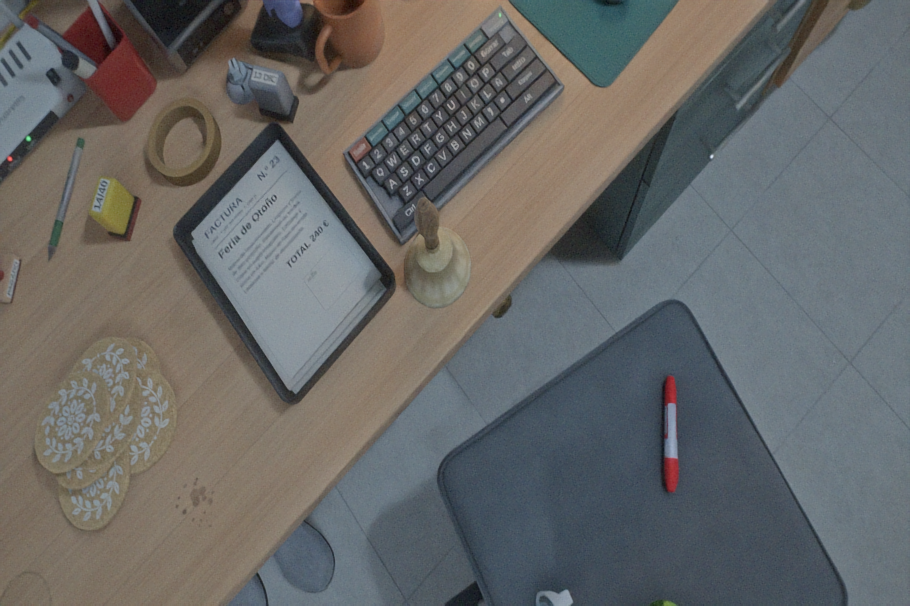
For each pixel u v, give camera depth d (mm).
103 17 882
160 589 784
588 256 1596
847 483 1418
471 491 1054
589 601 1001
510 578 1018
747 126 1625
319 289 839
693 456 1032
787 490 1006
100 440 789
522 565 1021
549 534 1030
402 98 880
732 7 872
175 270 876
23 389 862
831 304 1506
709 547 1003
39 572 805
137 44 967
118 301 876
